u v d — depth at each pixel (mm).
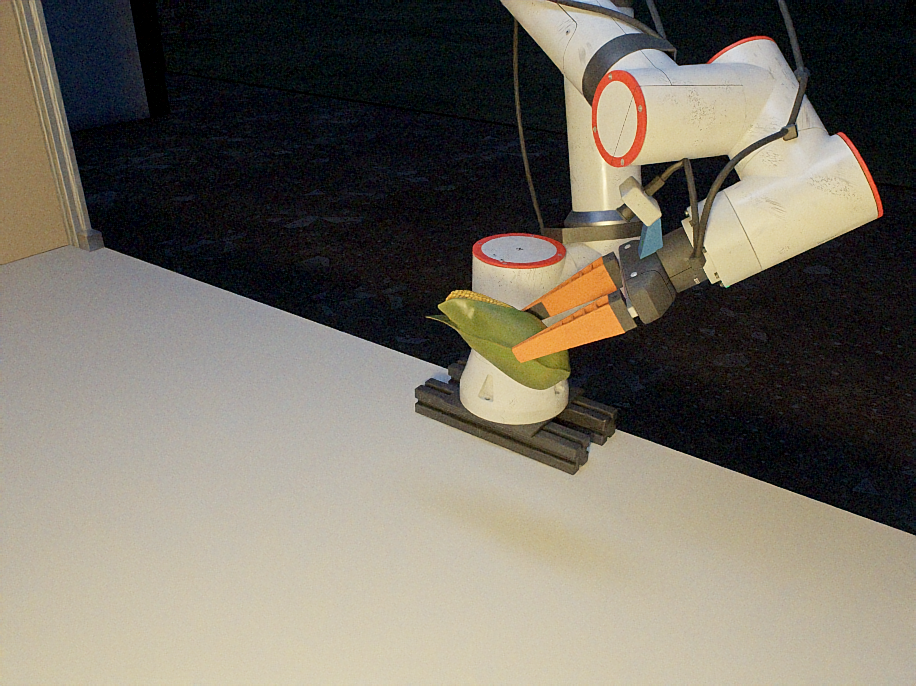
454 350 2976
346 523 920
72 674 732
